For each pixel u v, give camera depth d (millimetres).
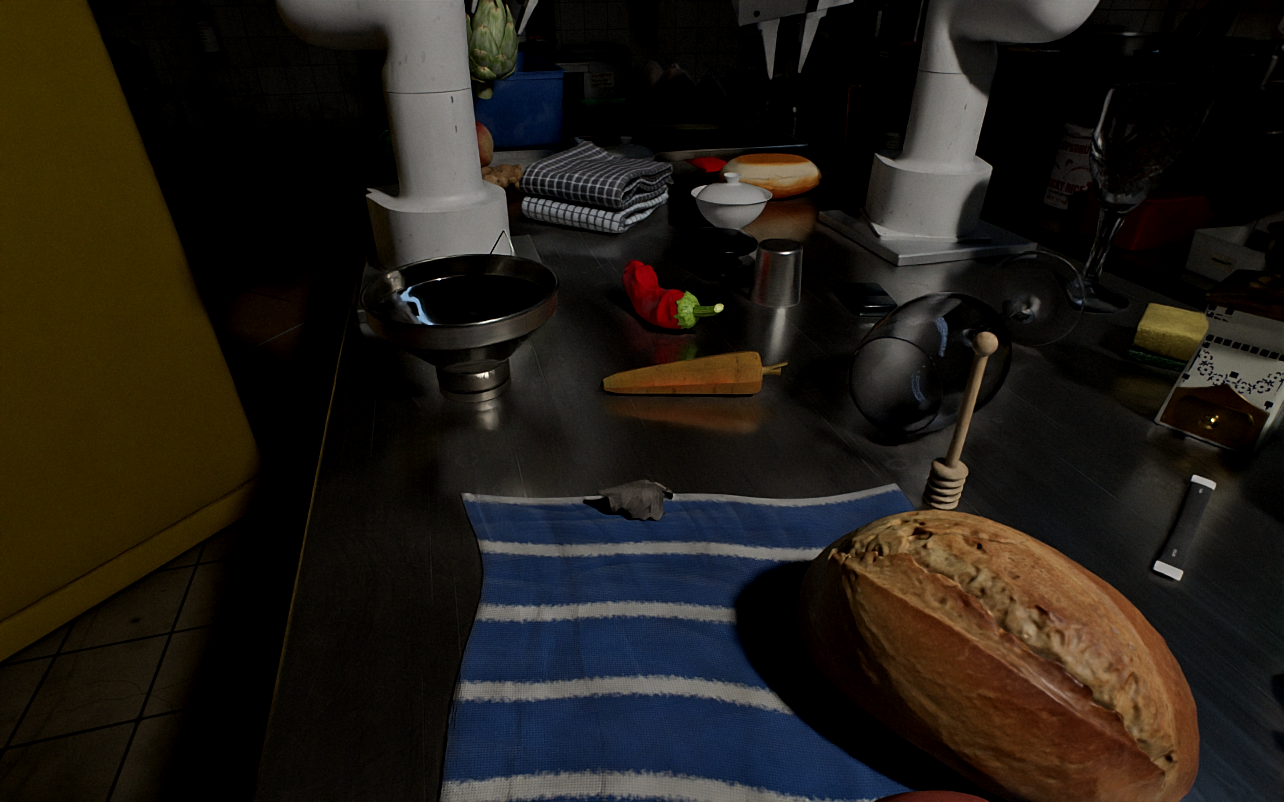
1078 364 560
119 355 1327
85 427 1311
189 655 1321
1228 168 2708
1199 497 403
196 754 1149
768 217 918
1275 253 413
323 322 2381
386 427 485
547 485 428
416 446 465
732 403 510
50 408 1254
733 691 301
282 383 2143
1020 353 578
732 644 322
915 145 774
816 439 469
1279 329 413
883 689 250
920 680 239
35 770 1130
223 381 1518
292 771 272
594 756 276
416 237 645
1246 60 2274
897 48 3573
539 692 300
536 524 394
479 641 323
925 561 262
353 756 277
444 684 306
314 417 2052
